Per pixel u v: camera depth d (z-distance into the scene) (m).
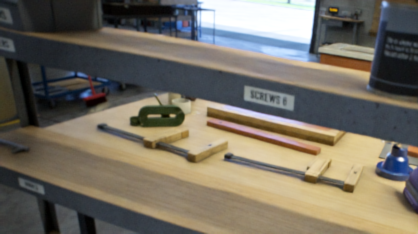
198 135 1.304
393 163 1.156
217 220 0.810
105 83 4.542
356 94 0.564
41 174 0.898
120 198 0.845
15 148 1.006
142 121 1.296
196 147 1.207
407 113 0.537
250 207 0.874
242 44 10.215
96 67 0.694
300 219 0.853
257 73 0.617
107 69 0.687
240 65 0.661
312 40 10.137
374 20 9.471
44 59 0.730
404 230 0.864
